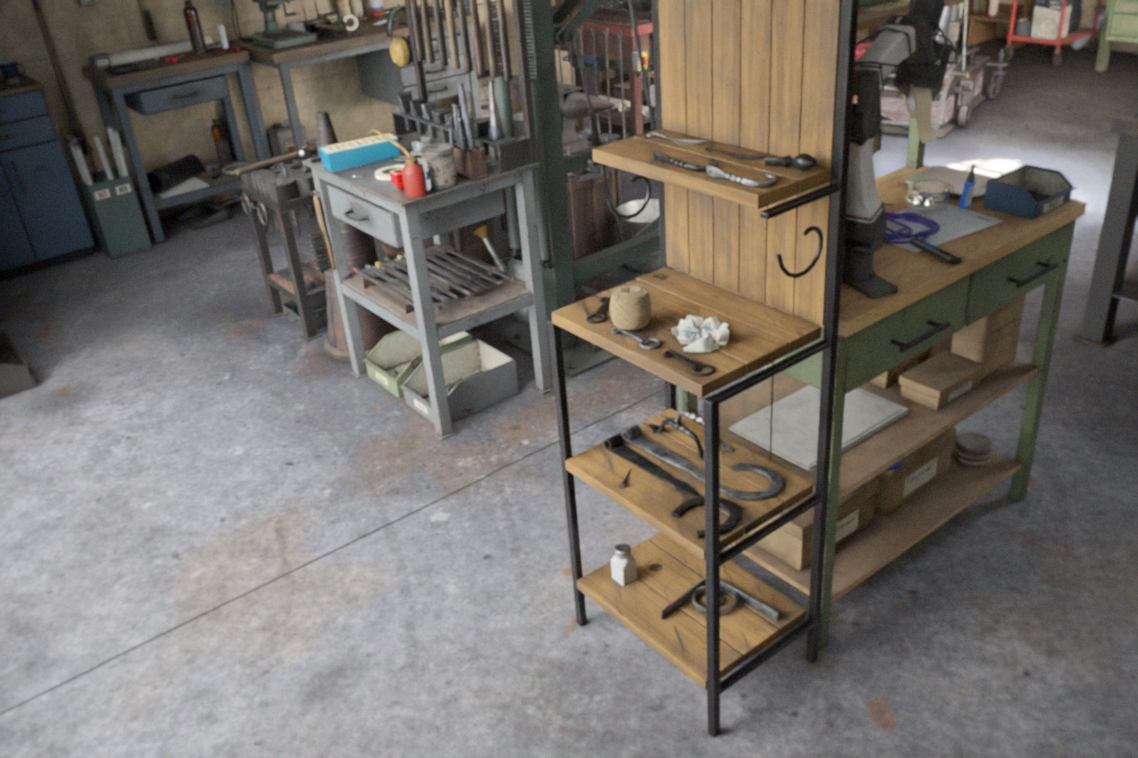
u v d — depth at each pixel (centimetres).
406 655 251.9
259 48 532.6
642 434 237.4
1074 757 210.7
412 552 288.0
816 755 216.1
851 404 255.2
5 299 482.6
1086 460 302.2
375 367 374.2
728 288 214.6
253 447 345.4
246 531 303.0
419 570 280.7
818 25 172.1
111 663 257.5
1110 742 213.3
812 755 216.2
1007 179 247.2
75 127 524.2
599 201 455.2
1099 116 608.2
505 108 345.1
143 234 525.4
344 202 335.9
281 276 429.7
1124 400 329.6
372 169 331.0
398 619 263.8
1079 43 758.0
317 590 276.5
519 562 280.5
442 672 245.9
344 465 331.0
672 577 246.1
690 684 236.4
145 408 375.9
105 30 523.1
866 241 209.5
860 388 261.9
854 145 192.8
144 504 319.9
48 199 500.7
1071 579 257.7
